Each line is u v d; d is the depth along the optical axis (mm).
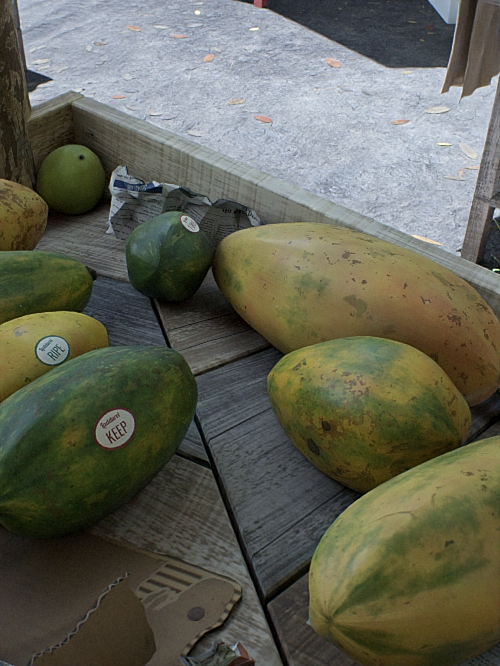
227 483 515
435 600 352
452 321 572
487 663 423
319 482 541
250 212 812
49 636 427
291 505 511
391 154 2515
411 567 355
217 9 3427
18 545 490
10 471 433
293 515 502
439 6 3440
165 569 452
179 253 694
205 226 828
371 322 589
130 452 460
